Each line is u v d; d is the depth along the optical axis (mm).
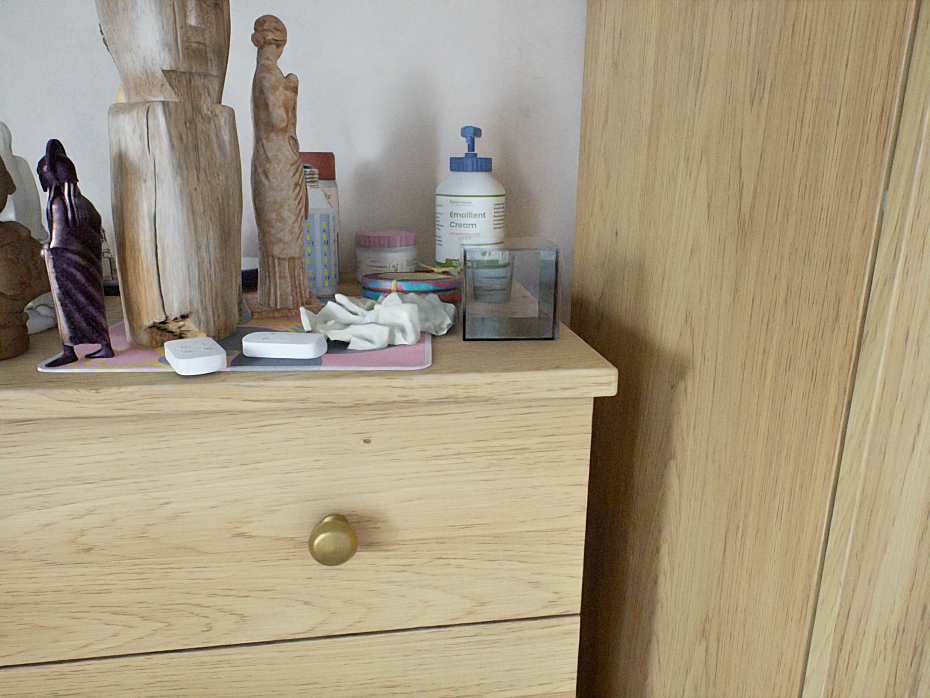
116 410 436
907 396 381
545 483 509
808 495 436
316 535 462
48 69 789
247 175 851
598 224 816
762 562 490
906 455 391
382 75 843
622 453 759
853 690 434
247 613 502
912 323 369
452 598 524
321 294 708
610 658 818
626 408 743
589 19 829
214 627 501
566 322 965
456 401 469
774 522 474
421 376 461
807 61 425
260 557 491
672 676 646
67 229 442
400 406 476
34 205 558
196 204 494
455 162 768
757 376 489
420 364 477
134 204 475
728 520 535
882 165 366
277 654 514
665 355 641
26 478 451
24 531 461
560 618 544
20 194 545
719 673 557
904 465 393
